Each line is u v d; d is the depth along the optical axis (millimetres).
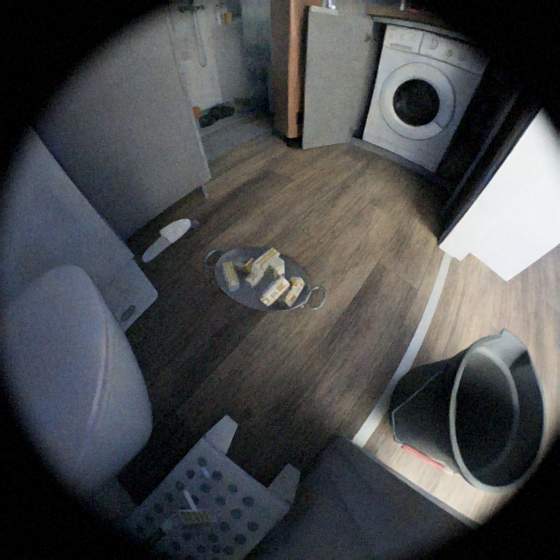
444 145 931
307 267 758
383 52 727
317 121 1073
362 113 1178
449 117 776
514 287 724
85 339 178
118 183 561
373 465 254
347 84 908
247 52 1179
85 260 590
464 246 732
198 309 673
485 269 773
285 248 801
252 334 635
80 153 393
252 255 766
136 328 629
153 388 533
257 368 584
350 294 706
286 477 366
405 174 1137
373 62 851
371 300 694
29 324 176
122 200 612
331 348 615
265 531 233
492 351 358
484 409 381
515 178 411
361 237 837
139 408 265
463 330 629
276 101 1107
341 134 1229
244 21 943
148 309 667
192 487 270
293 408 527
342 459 346
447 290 715
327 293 707
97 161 453
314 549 173
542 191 417
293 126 1143
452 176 1064
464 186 872
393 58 726
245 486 280
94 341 181
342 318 663
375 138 1215
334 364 590
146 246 816
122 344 247
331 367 586
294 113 1063
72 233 498
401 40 620
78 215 489
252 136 1357
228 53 1426
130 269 727
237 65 1512
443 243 795
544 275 769
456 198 952
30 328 173
